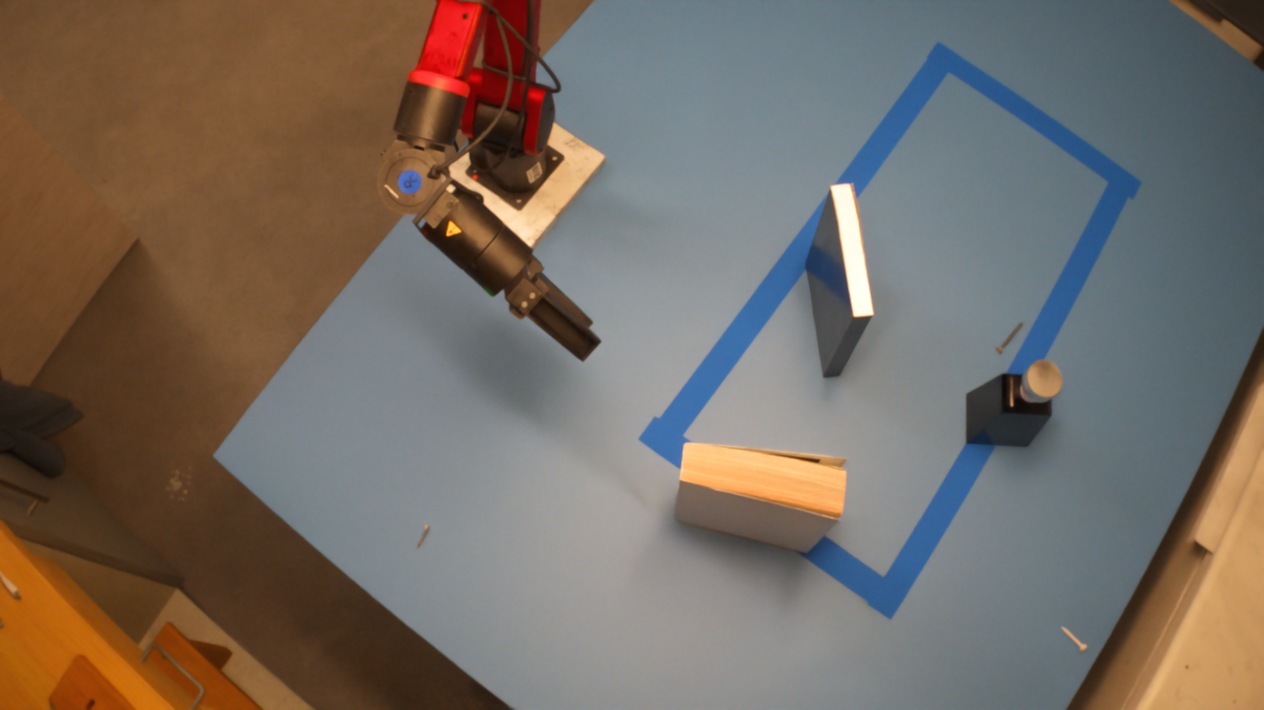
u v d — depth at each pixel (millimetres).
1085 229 1330
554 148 1345
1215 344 1286
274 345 2163
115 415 2123
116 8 2422
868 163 1355
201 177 2276
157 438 2109
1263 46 1673
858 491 1239
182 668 1352
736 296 1306
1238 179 1354
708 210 1338
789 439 1257
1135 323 1294
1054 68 1400
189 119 2320
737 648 1190
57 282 2047
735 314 1300
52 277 2023
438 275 1316
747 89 1386
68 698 1079
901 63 1399
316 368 1284
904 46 1406
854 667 1182
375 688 1971
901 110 1378
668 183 1348
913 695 1172
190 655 1632
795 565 1216
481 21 955
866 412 1265
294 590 2023
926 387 1273
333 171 2273
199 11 2408
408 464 1251
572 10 2381
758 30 1413
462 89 954
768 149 1361
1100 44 1413
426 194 948
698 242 1326
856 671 1181
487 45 1121
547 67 1013
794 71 1394
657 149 1362
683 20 1417
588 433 1260
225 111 2323
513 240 990
